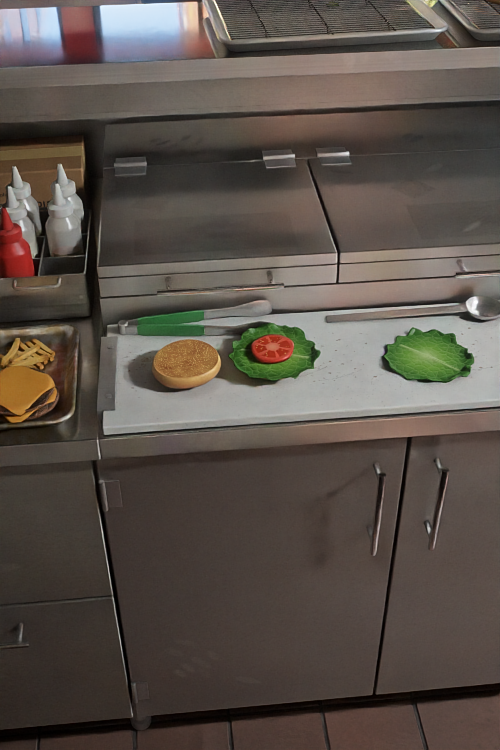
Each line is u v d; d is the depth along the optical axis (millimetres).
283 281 1423
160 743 1854
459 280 1454
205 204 1530
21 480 1311
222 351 1372
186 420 1246
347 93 1639
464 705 1914
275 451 1324
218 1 1669
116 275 1386
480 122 1797
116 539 1409
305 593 1540
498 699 1925
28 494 1330
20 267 1418
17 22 1640
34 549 1405
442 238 1430
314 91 1631
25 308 1452
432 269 1436
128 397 1286
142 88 1597
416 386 1300
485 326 1417
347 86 1631
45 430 1256
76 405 1298
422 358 1350
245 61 1485
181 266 1387
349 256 1406
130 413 1258
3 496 1327
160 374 1278
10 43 1546
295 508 1405
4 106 1593
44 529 1379
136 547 1425
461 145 1710
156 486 1345
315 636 1620
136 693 1668
